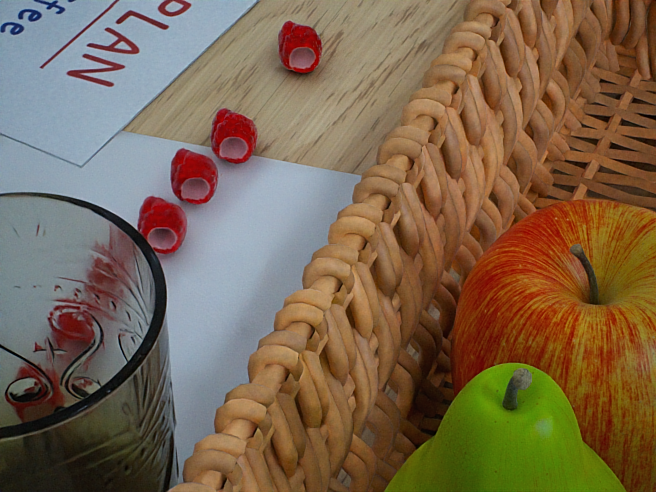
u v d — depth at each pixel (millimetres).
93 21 688
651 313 476
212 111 651
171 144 639
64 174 630
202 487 424
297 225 607
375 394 503
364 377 496
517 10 572
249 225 608
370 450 505
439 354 547
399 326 512
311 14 688
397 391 533
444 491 421
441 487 422
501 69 558
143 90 658
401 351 522
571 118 625
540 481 412
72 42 680
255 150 635
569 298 484
